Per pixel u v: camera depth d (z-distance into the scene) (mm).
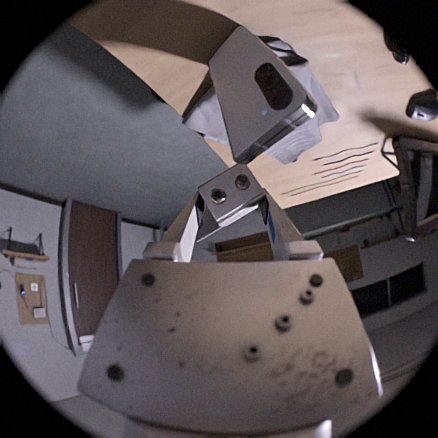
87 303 1706
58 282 1547
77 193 1791
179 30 113
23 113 573
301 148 350
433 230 1370
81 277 1756
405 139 270
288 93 77
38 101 580
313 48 134
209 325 54
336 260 2390
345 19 78
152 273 74
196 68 166
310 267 72
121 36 100
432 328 812
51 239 1610
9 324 725
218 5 89
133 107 977
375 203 2232
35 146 894
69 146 1085
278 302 59
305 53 144
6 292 845
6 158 785
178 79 177
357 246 2266
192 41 129
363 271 2153
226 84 127
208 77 182
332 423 571
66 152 1131
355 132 298
